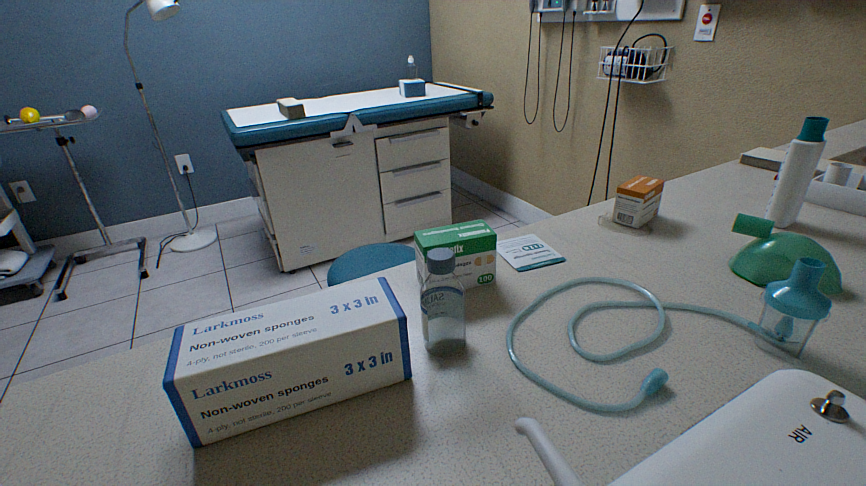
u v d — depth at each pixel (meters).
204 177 2.883
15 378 1.755
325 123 2.088
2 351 1.910
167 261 2.571
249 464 0.357
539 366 0.438
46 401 0.430
